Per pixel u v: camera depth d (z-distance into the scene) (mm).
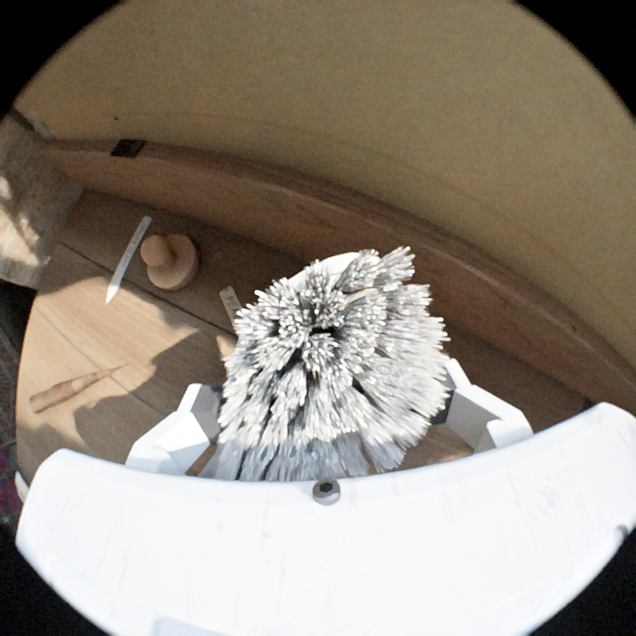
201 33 63
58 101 101
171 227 299
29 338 283
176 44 69
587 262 100
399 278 75
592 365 168
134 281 291
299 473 96
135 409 272
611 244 76
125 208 305
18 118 113
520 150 74
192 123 138
